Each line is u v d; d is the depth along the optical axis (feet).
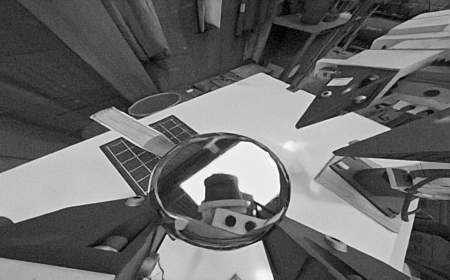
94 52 1.250
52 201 0.923
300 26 3.381
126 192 0.989
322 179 1.114
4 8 1.284
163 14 2.118
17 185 0.970
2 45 1.432
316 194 1.072
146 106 2.085
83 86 2.192
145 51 2.216
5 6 1.280
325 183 1.095
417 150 0.173
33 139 1.862
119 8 1.675
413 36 0.244
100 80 2.281
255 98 1.817
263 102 1.773
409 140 0.182
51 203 0.915
